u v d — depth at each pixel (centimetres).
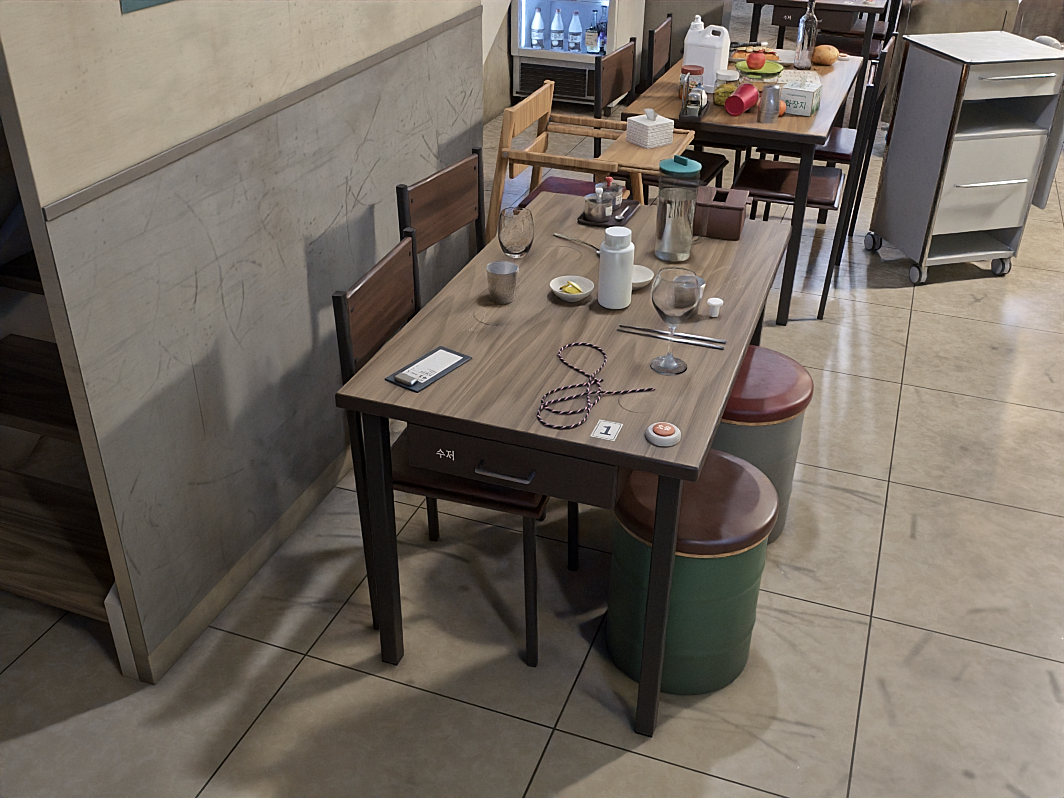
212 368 228.0
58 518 250.2
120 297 195.8
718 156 405.8
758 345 288.1
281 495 267.0
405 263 230.6
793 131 347.4
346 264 276.0
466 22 318.2
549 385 202.4
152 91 193.8
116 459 203.6
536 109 333.7
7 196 285.3
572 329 222.7
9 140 169.1
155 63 193.1
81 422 196.6
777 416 250.9
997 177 398.1
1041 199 415.0
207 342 224.4
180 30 197.8
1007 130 391.2
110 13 180.1
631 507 215.4
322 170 255.5
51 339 304.6
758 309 232.3
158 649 229.6
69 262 181.8
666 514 190.4
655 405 196.5
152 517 218.0
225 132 215.7
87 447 199.5
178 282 211.2
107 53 181.3
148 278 202.3
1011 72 376.5
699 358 212.5
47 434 252.1
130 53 186.5
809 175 355.0
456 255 346.0
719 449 257.9
